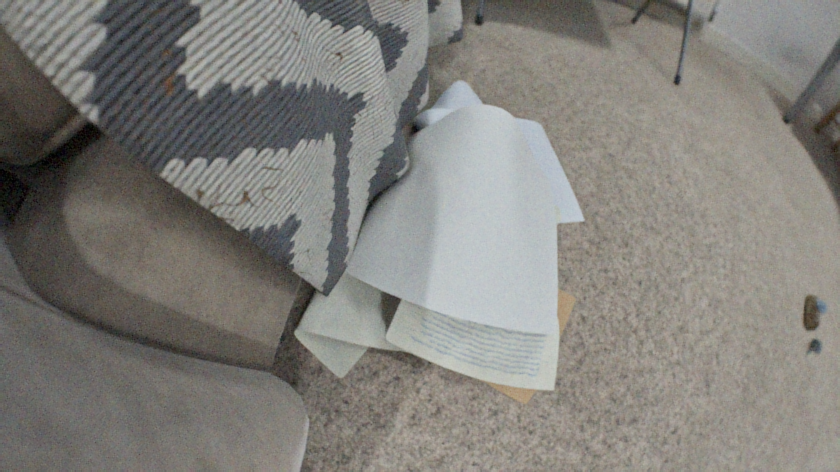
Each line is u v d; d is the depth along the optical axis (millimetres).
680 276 351
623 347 313
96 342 74
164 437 66
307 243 232
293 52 135
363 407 299
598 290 352
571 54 641
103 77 56
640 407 273
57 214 72
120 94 65
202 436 86
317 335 337
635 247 378
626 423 266
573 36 702
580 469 247
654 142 486
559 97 543
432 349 290
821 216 384
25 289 54
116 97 64
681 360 293
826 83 501
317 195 220
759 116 596
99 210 86
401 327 292
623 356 307
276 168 161
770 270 334
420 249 280
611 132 495
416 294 269
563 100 538
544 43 665
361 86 230
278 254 202
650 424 260
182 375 114
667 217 401
